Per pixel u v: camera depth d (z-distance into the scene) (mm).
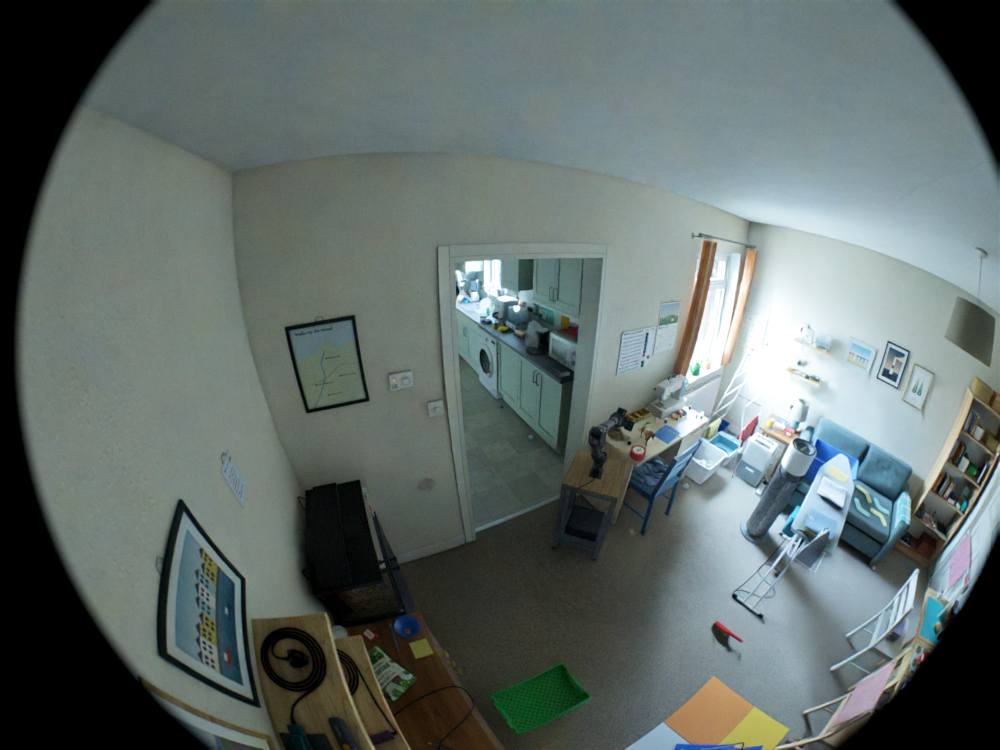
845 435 1907
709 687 881
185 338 520
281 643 358
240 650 249
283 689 240
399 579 1409
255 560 575
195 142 386
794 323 2582
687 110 569
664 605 1577
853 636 612
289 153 812
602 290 1960
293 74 328
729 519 2211
